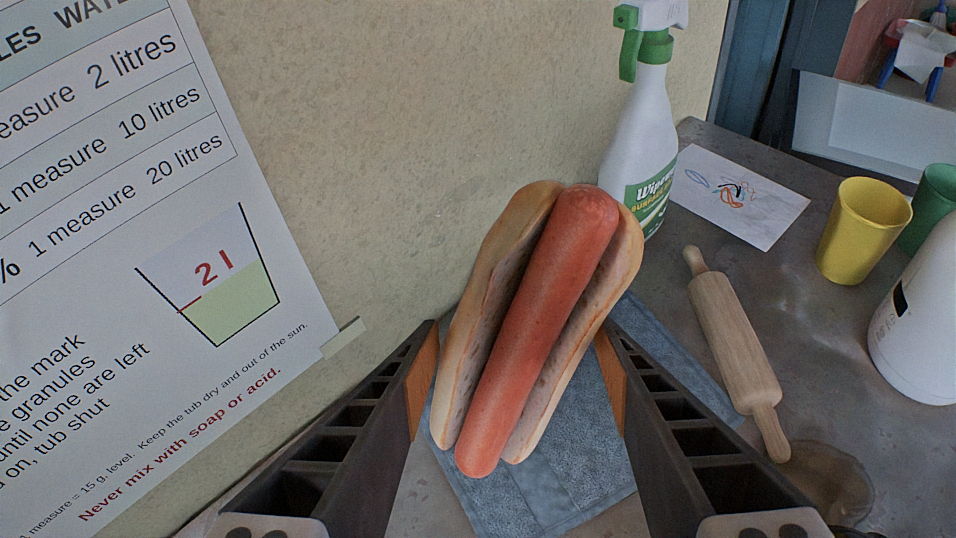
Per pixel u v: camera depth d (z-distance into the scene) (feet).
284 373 1.317
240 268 1.067
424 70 1.174
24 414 0.838
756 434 1.321
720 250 1.790
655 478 0.343
